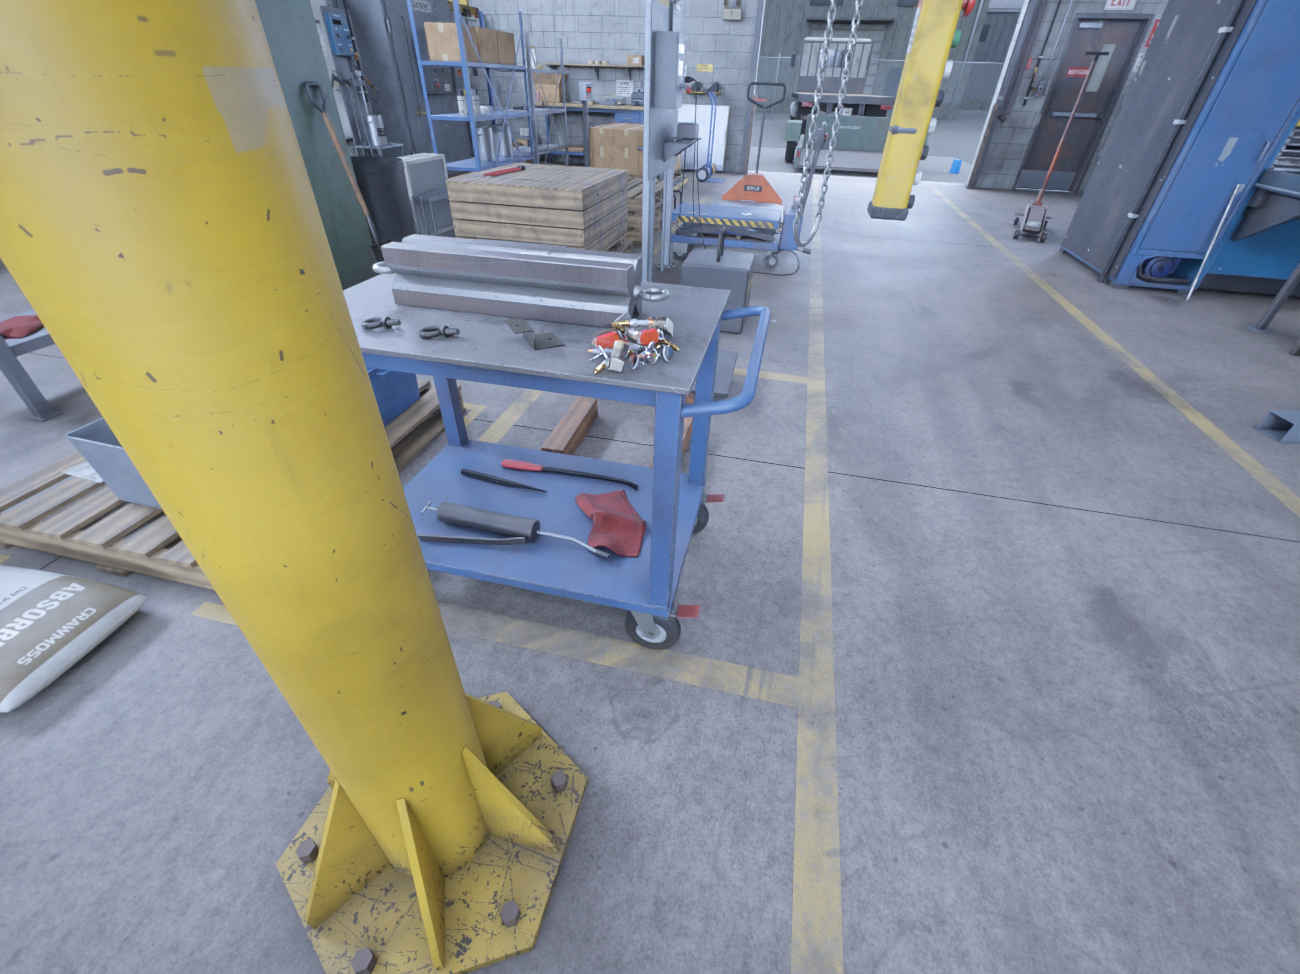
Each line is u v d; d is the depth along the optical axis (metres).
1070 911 1.043
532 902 1.011
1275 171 3.757
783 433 2.447
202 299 0.410
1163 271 4.338
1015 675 1.463
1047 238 5.905
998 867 1.099
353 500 0.569
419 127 7.214
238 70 0.384
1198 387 2.957
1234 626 1.620
